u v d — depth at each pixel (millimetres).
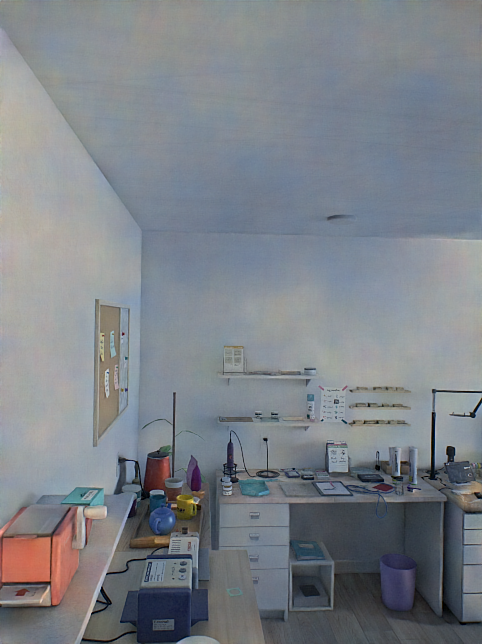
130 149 1875
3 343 1130
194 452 3651
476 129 1626
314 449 3714
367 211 2865
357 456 3738
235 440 3672
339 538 3729
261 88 1363
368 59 1203
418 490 3263
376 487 3306
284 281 3696
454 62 1210
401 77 1289
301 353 3706
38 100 1340
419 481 3448
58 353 1565
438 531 3212
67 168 1634
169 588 1482
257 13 1029
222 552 2043
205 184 2346
